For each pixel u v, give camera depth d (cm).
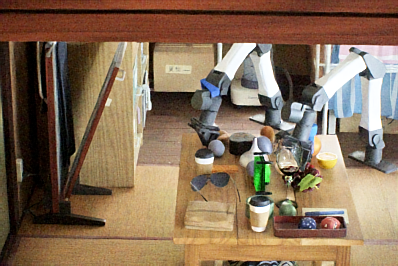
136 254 470.2
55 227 494.0
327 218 336.9
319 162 382.3
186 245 338.1
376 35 162.8
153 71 641.9
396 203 520.7
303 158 366.5
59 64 476.1
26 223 497.4
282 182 373.5
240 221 344.5
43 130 526.3
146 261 464.2
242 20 162.4
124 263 462.3
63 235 486.2
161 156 574.9
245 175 379.0
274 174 380.0
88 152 530.2
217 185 369.0
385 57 544.4
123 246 477.2
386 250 474.4
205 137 396.1
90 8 161.2
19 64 495.1
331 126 598.9
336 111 592.2
